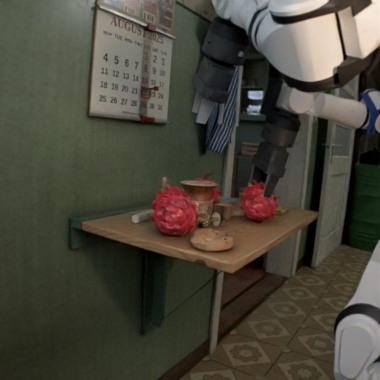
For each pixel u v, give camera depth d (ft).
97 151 2.969
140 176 3.489
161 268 3.695
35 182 2.493
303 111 2.717
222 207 3.164
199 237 2.242
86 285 3.060
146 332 3.858
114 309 3.415
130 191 3.396
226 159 4.890
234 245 2.402
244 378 4.803
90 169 2.932
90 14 2.651
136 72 3.182
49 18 2.351
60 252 2.773
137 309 3.730
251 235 2.689
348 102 2.871
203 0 3.943
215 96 2.224
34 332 2.624
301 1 1.240
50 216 2.648
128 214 3.099
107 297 3.310
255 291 7.949
